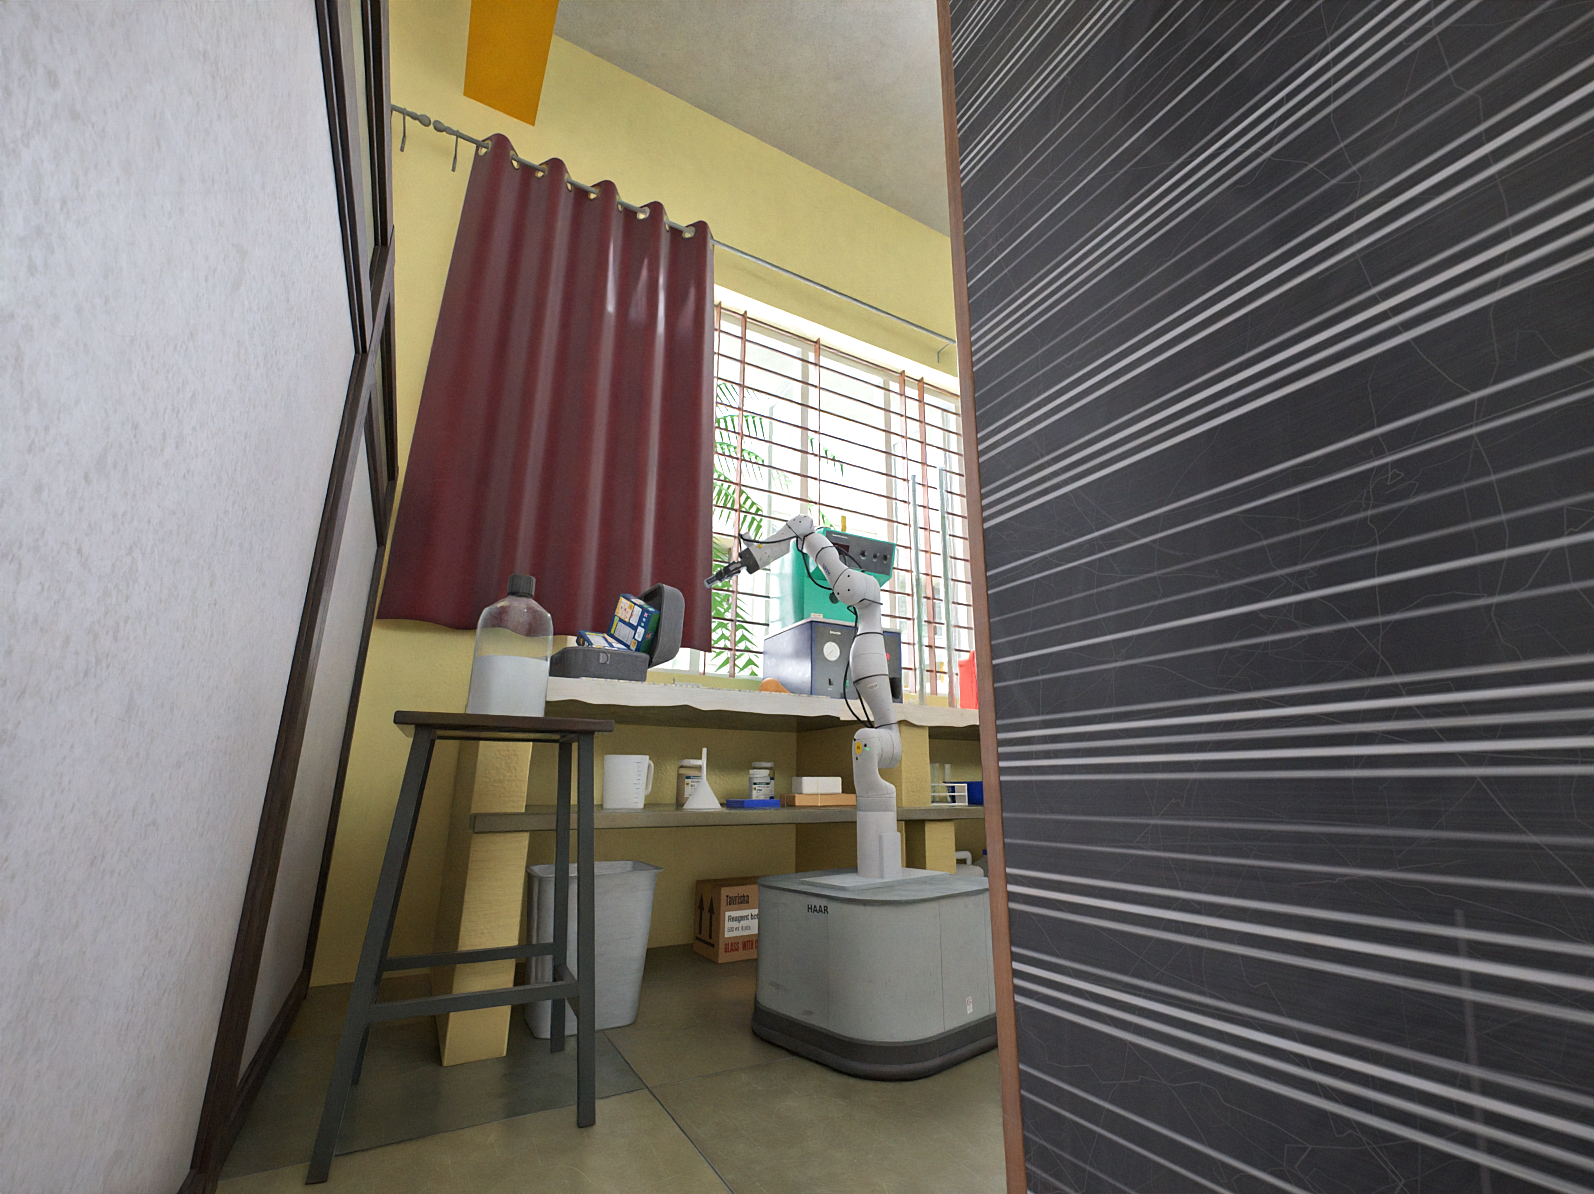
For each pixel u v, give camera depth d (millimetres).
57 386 307
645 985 1795
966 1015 1329
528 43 2369
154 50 346
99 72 302
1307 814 130
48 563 321
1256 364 149
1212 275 161
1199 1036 141
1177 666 156
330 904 1834
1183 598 157
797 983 1367
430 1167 934
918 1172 925
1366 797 122
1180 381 165
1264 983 132
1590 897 98
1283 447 142
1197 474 158
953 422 3768
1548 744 103
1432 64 128
